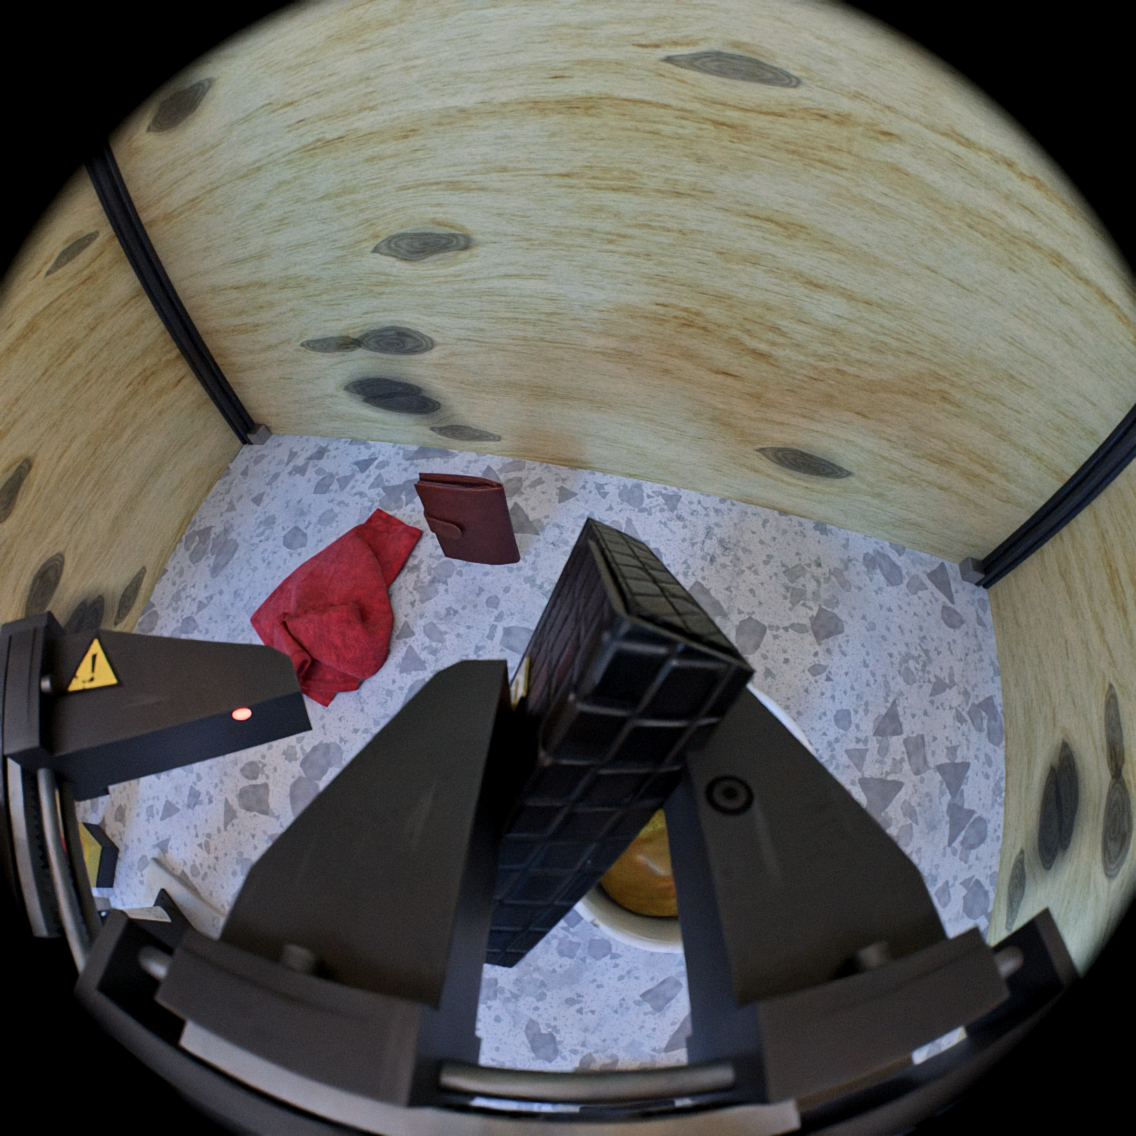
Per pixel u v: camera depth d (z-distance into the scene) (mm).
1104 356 163
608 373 418
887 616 453
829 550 497
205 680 81
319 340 439
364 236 312
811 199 211
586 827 77
